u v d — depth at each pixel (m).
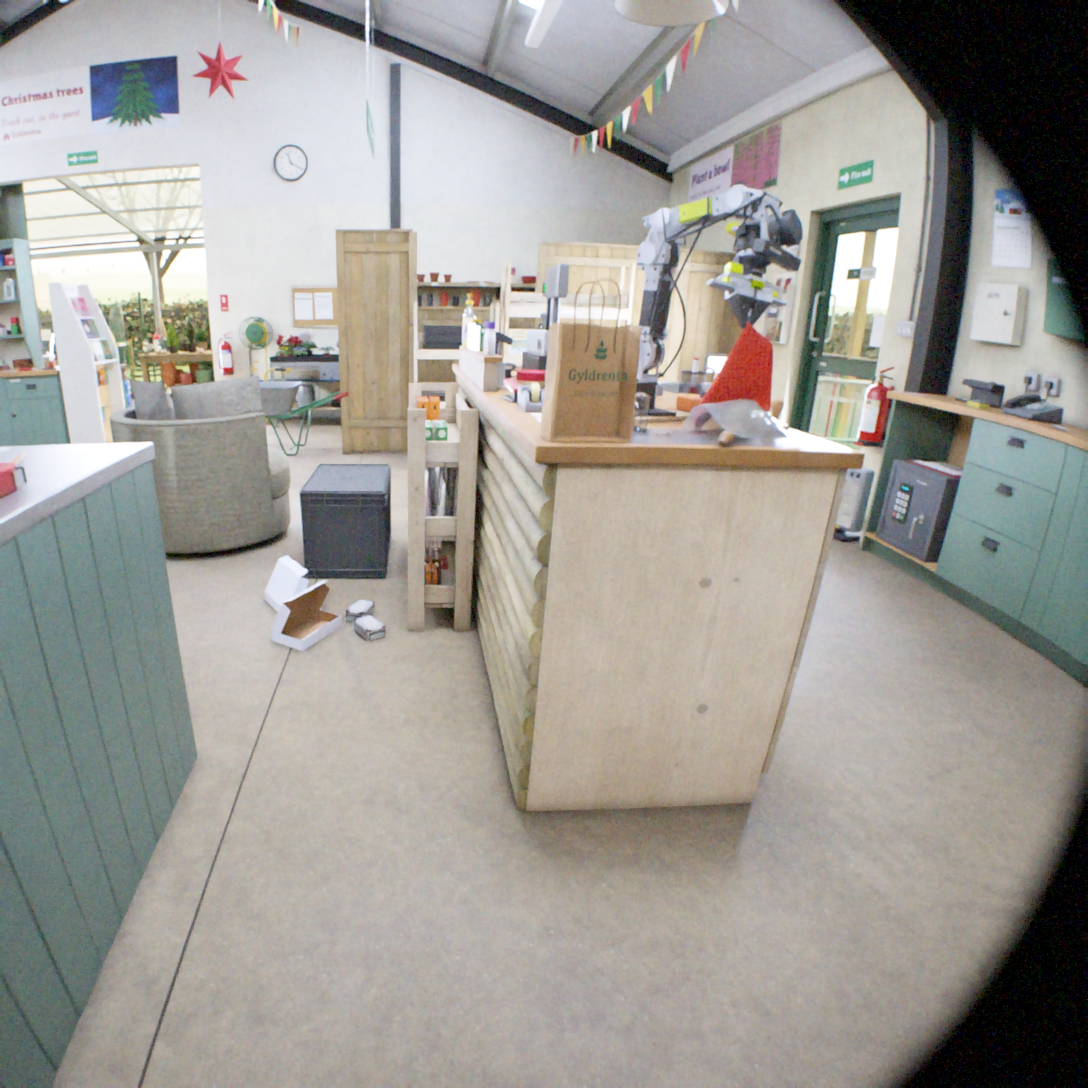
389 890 1.310
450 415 3.072
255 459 3.123
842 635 2.399
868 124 3.524
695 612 1.335
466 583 2.359
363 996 1.081
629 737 1.456
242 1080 0.928
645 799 1.528
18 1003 0.829
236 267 7.187
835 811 1.494
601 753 1.472
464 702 1.979
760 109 4.755
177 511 3.030
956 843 1.349
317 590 2.469
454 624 2.424
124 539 1.270
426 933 1.211
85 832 1.082
